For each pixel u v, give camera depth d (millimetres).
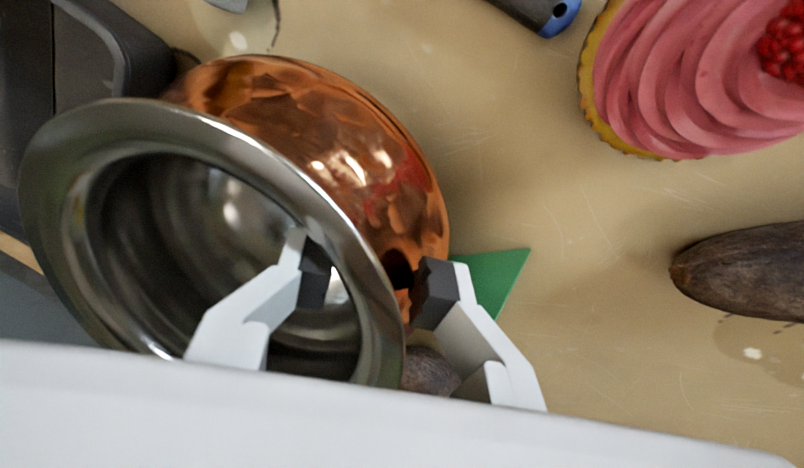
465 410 61
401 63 144
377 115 105
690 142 95
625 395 195
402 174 105
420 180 109
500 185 158
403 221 106
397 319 82
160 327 136
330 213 72
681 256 135
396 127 108
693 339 168
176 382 51
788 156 126
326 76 105
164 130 74
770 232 122
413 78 146
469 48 135
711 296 124
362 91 108
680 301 161
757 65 72
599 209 151
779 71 68
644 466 62
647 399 192
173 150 78
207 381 53
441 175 163
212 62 112
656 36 86
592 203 150
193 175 170
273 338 182
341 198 93
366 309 83
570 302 176
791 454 184
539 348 196
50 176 91
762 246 119
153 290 142
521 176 153
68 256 110
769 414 177
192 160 80
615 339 180
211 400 50
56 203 97
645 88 89
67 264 111
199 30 161
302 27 148
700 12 80
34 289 1615
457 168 159
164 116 72
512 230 166
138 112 73
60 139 83
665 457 65
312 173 91
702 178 135
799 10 62
